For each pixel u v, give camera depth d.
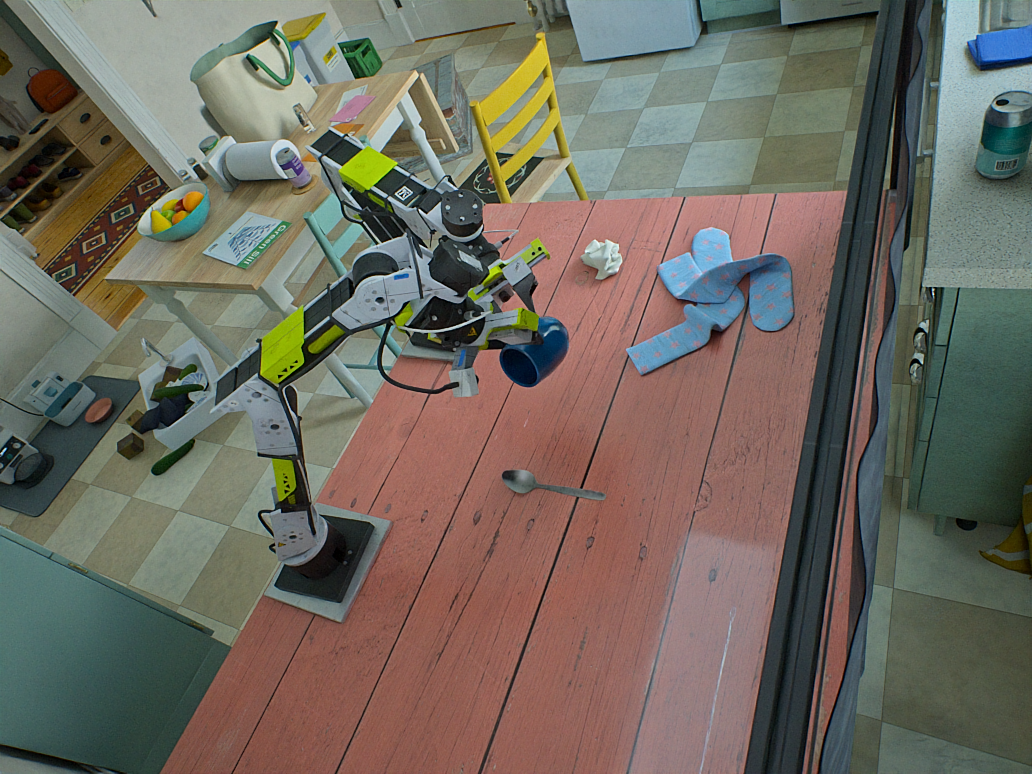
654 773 0.831
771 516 0.977
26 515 2.894
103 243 4.371
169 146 3.755
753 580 0.931
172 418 2.774
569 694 0.922
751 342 1.177
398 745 0.958
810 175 2.536
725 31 3.348
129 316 3.661
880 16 0.549
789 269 1.234
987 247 0.993
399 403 1.383
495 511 1.143
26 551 1.575
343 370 2.389
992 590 1.518
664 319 1.278
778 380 1.112
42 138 5.104
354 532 1.185
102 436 3.051
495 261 1.034
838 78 2.836
